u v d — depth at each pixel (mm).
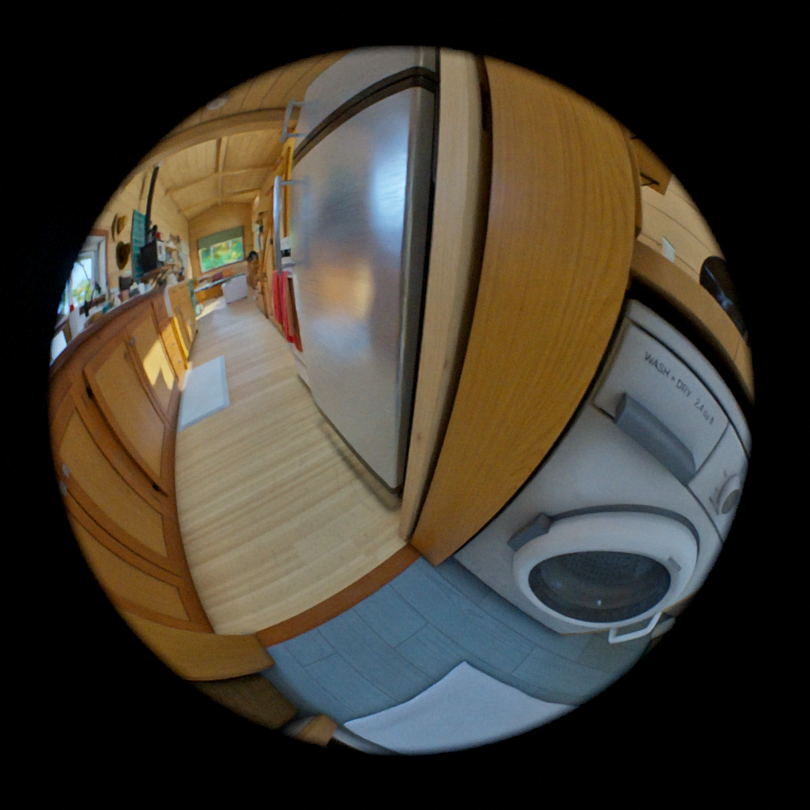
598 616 167
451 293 197
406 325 359
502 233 142
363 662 325
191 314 1972
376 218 278
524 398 198
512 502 345
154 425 651
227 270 4965
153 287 1406
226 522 637
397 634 422
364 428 641
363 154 214
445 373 258
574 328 135
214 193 2437
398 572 603
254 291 4366
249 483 805
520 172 94
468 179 122
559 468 250
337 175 281
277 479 848
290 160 696
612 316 104
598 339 121
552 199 93
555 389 168
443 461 345
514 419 216
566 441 231
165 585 201
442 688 227
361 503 811
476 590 541
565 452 236
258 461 904
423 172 203
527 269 144
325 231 395
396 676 285
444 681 253
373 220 285
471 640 388
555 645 277
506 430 230
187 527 547
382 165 211
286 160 698
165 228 1365
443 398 288
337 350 574
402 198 229
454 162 116
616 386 157
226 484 773
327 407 864
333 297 481
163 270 1204
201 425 1021
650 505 134
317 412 1197
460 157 109
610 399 167
